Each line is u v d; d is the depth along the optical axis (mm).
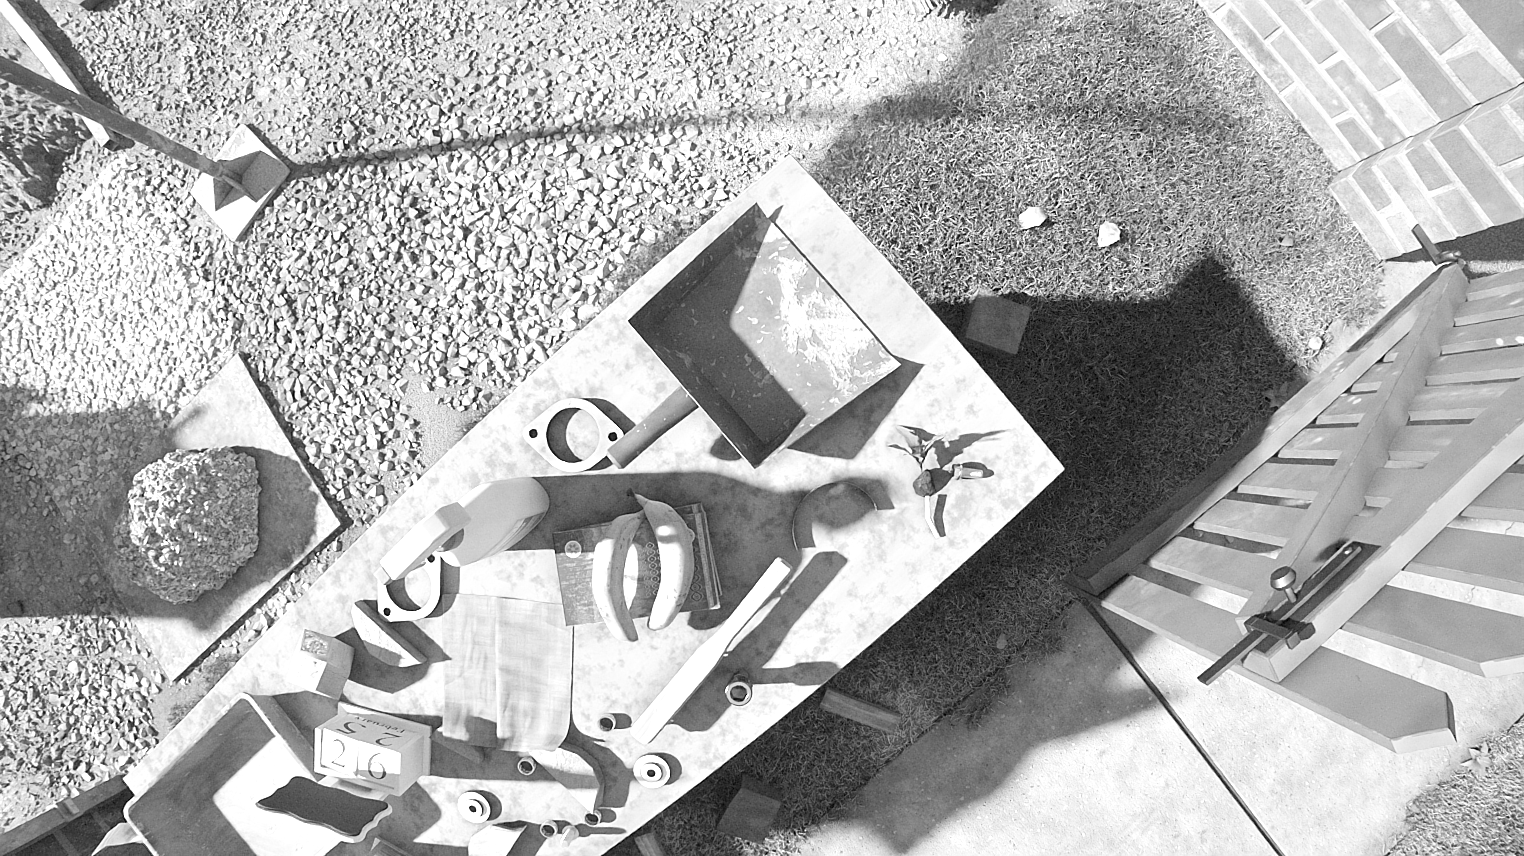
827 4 1433
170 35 1437
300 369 1416
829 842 1376
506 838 846
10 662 1386
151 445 1391
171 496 1251
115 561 1382
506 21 1438
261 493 1388
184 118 1434
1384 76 1153
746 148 1426
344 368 1413
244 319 1419
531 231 1422
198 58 1439
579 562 843
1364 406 1073
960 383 888
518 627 876
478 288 1421
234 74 1432
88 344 1403
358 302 1417
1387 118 1210
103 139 1398
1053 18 1432
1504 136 992
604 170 1428
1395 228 1313
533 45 1435
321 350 1408
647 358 889
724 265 890
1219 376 1411
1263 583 773
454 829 868
